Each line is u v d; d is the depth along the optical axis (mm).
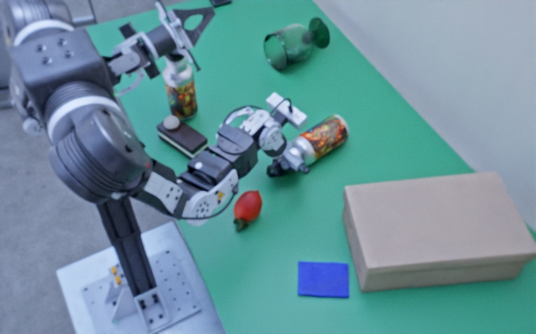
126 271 1199
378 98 1398
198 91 1416
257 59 1498
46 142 2353
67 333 1818
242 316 1023
